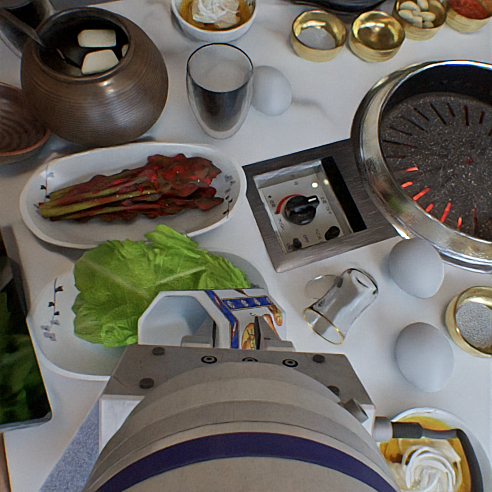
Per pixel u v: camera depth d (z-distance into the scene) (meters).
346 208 0.621
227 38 0.655
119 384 0.176
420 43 0.717
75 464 0.421
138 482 0.093
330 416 0.118
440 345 0.465
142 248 0.438
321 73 0.676
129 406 0.169
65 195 0.523
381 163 0.588
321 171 0.628
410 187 0.642
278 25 0.707
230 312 0.280
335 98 0.659
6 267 0.391
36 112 0.517
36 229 0.496
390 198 0.584
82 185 0.533
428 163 0.652
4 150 0.557
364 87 0.672
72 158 0.539
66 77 0.477
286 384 0.125
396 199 0.578
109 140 0.535
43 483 0.413
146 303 0.422
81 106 0.490
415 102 0.712
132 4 0.698
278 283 0.541
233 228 0.565
